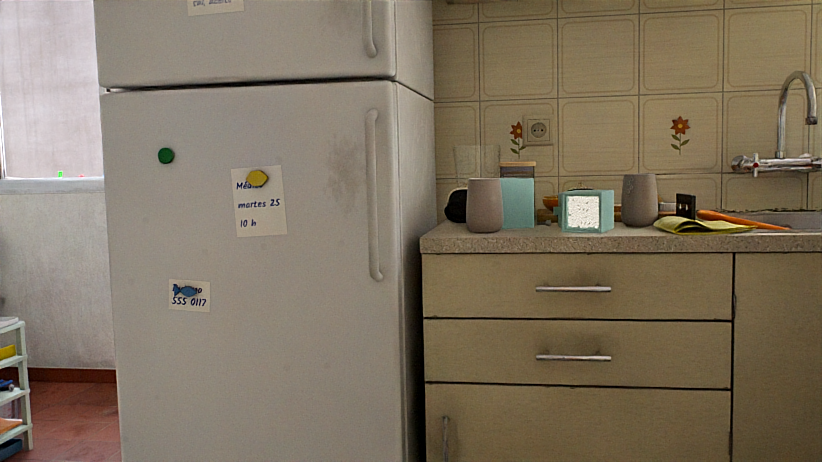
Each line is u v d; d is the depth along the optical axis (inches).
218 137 56.04
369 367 55.80
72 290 145.94
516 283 57.17
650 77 74.45
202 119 56.11
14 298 148.22
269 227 56.02
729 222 60.06
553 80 76.02
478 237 57.08
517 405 58.06
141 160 57.24
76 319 146.39
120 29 56.51
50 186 145.02
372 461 56.47
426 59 70.48
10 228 146.88
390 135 53.96
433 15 77.39
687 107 74.14
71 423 123.53
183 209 57.05
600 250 55.66
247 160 55.83
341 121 54.36
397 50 55.91
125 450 59.84
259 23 54.68
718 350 55.17
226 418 58.12
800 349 54.21
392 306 55.08
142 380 59.00
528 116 76.43
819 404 54.36
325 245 55.46
